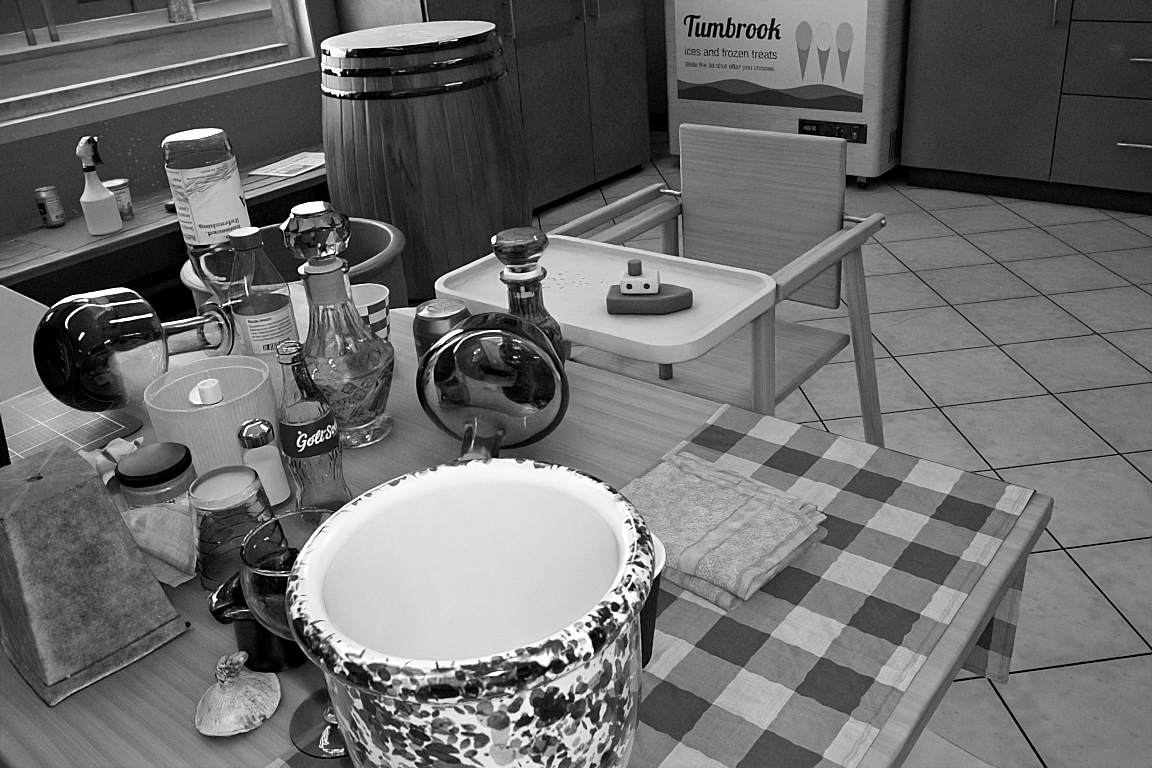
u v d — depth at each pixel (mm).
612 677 506
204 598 822
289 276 2705
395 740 485
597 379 1131
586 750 507
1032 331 2844
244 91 3493
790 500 842
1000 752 1521
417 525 609
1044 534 1998
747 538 792
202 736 683
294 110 3672
